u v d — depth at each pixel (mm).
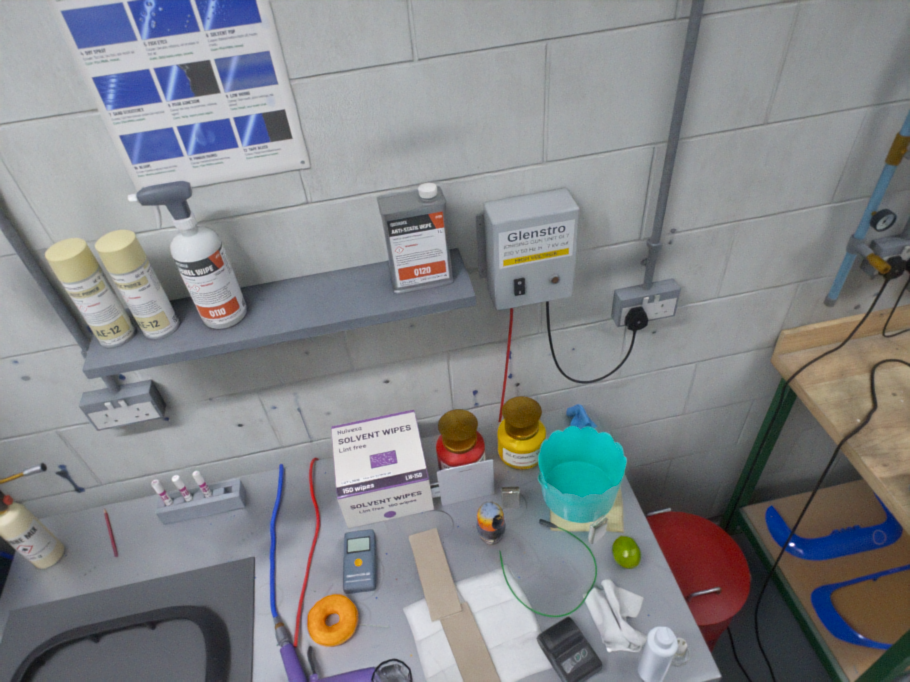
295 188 1153
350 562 1365
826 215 1457
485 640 1253
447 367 1549
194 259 1072
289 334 1173
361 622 1297
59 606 1366
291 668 1215
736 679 1983
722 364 1758
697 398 1844
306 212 1190
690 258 1464
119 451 1522
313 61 1012
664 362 1702
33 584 1414
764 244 1480
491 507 1338
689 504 2276
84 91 976
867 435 1523
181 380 1409
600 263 1420
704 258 1472
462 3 998
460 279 1237
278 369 1444
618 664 1203
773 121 1258
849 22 1148
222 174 1105
